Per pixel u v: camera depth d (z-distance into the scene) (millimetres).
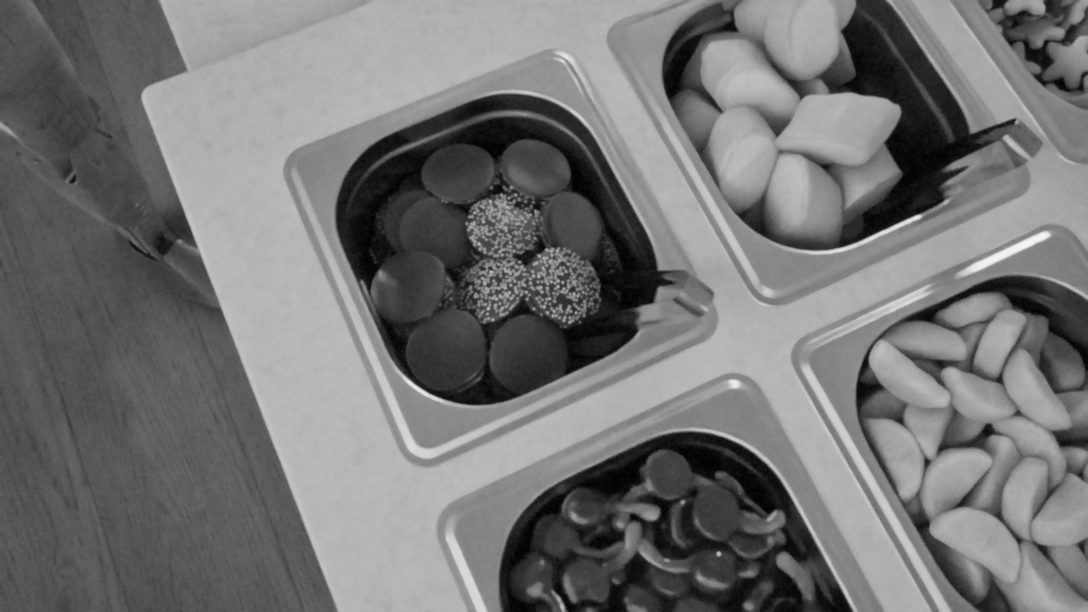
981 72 505
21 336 1275
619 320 448
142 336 1279
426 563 418
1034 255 467
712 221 473
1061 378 465
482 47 504
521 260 492
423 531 423
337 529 422
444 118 494
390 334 483
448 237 492
